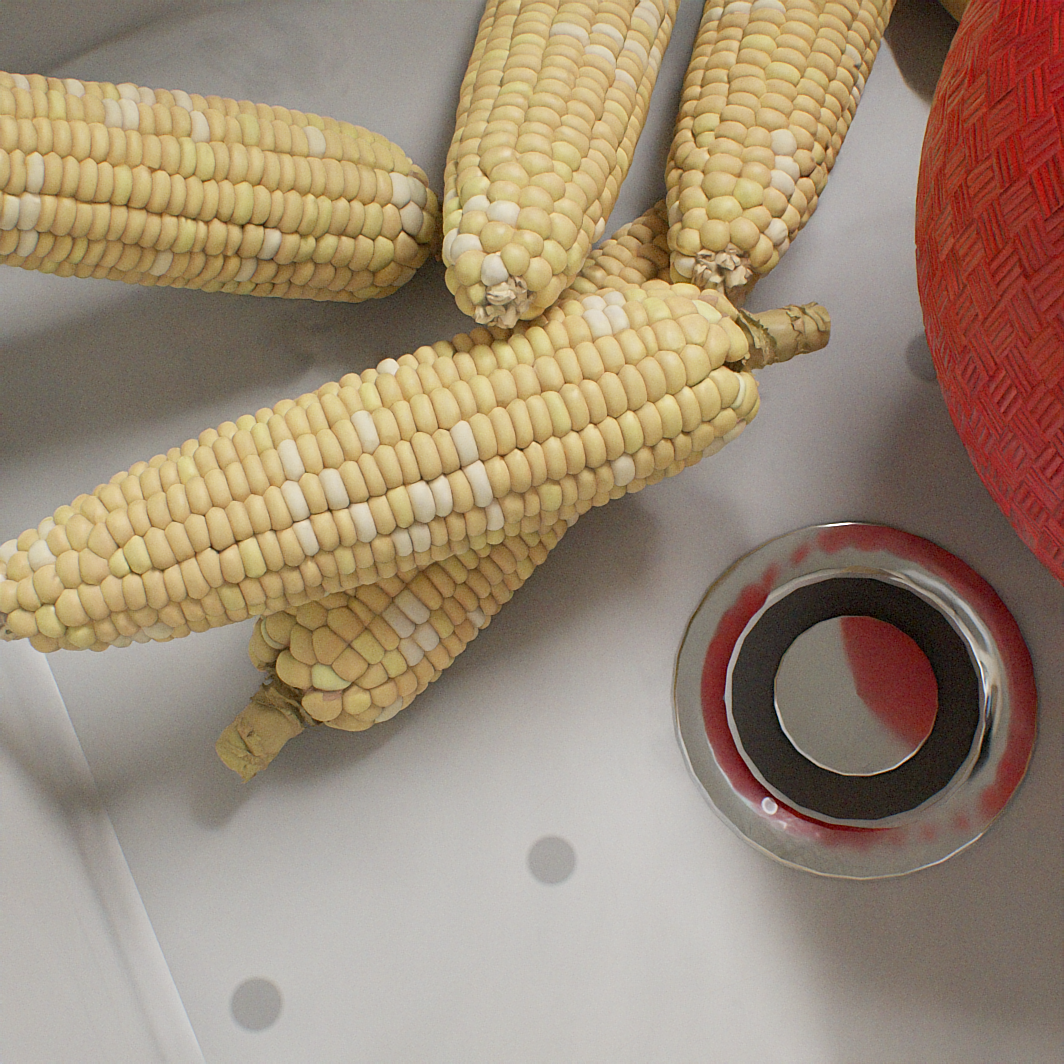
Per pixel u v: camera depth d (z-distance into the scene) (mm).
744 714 486
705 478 505
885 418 508
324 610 454
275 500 413
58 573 414
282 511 413
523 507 427
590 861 477
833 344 515
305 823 483
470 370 424
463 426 418
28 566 418
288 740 490
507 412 421
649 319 431
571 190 427
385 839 481
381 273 491
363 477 416
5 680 482
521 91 438
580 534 502
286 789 486
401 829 482
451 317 522
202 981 473
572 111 436
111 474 513
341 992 471
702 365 428
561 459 422
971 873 472
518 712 489
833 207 527
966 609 491
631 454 431
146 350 523
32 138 432
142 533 414
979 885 471
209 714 493
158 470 422
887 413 509
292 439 420
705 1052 463
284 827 483
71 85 447
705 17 485
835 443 507
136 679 496
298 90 545
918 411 508
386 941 474
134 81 548
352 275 489
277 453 417
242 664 496
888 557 496
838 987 466
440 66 545
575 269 429
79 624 416
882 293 519
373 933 474
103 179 441
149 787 488
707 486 505
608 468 429
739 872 475
